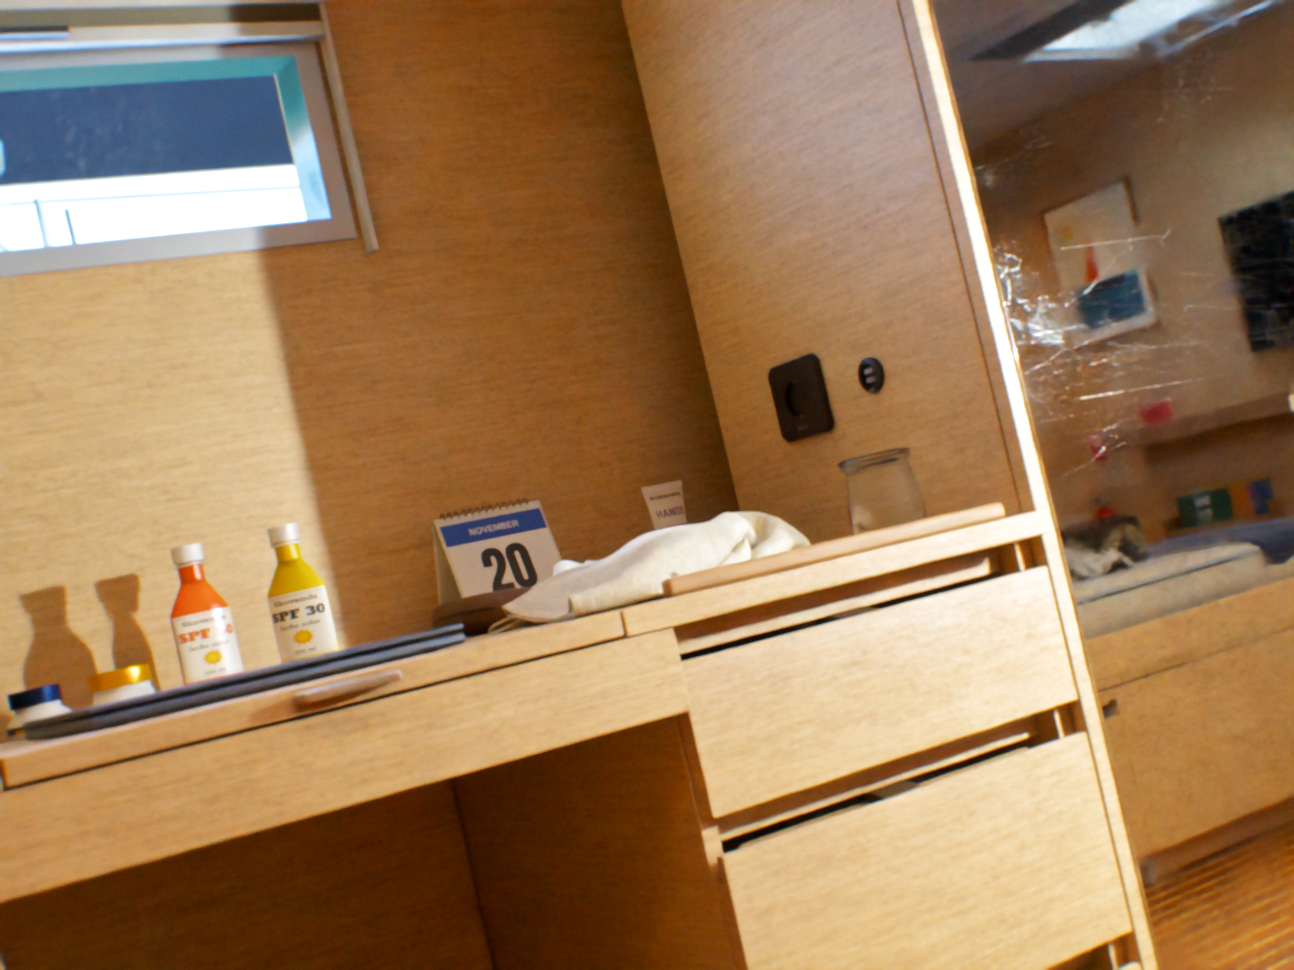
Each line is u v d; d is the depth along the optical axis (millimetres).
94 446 1838
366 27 2065
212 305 1923
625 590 1454
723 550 1545
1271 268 1887
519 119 2147
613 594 1450
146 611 1839
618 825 1539
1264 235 1890
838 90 1780
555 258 2143
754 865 1429
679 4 1974
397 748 1271
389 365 2015
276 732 1227
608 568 1540
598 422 2138
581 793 1584
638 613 1395
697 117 1982
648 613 1400
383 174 2047
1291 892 1751
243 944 1662
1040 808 1598
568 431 2116
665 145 2041
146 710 1287
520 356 2099
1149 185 1805
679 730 1435
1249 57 1926
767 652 1468
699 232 2015
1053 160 1736
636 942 1547
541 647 1345
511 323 2100
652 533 1586
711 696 1433
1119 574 1693
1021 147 1715
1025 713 1607
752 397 1984
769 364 1949
